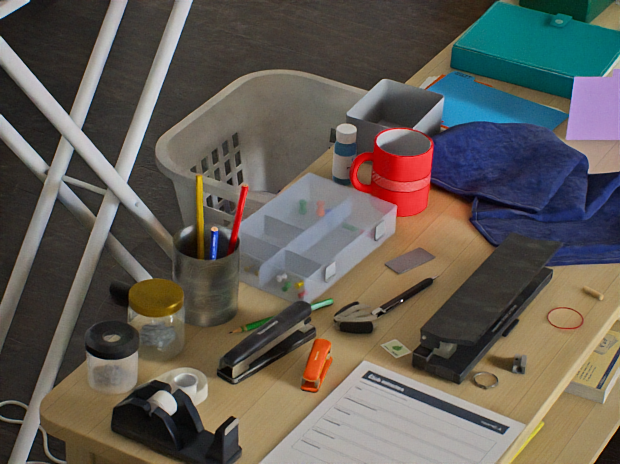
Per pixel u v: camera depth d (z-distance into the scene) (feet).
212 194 9.674
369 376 7.230
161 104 12.040
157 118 11.883
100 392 7.074
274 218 7.978
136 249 10.599
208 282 7.351
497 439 6.942
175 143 10.086
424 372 7.282
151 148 11.561
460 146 8.511
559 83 9.211
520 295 7.671
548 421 8.814
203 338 7.399
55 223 10.786
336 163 8.384
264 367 7.255
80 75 12.321
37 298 10.141
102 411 6.977
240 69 12.502
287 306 7.614
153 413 6.712
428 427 6.982
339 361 7.315
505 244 7.756
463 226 8.197
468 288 7.468
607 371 9.039
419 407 7.082
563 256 8.007
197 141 10.280
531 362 7.372
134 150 8.314
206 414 6.993
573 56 9.349
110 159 11.424
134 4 13.255
